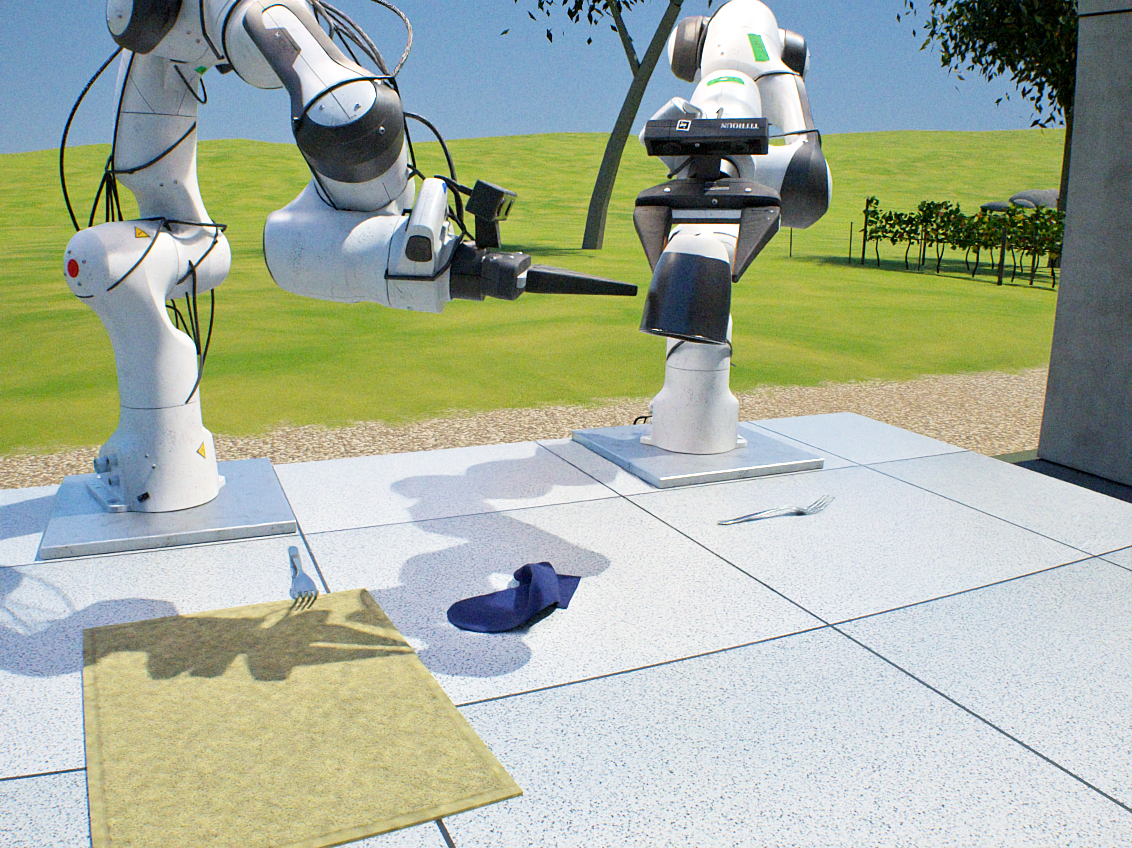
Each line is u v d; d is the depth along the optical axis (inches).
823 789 25.86
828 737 28.61
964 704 30.43
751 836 23.80
